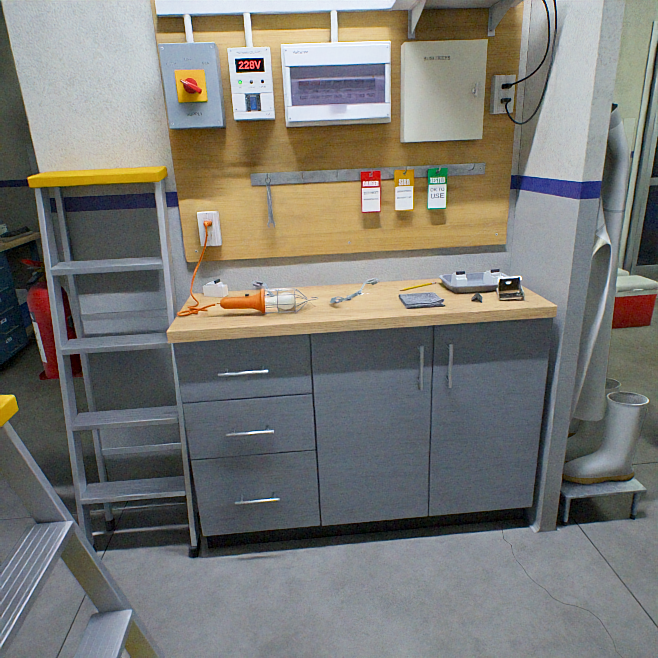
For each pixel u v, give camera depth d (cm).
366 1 160.1
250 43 161.6
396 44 167.5
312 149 176.3
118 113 168.8
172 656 147.8
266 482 173.5
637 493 188.7
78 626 158.7
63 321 173.4
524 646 146.2
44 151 170.7
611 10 131.8
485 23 167.6
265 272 190.8
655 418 260.6
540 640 147.8
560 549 180.2
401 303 167.6
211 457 168.5
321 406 165.5
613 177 152.7
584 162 144.3
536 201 173.8
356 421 168.5
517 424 174.1
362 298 175.1
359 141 176.7
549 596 161.8
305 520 180.2
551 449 176.5
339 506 179.4
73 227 179.7
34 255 391.4
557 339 165.9
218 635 153.7
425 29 166.8
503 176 184.8
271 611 160.9
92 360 196.7
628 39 380.0
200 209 179.9
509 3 153.9
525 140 178.9
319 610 160.5
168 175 176.5
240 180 177.7
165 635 154.4
